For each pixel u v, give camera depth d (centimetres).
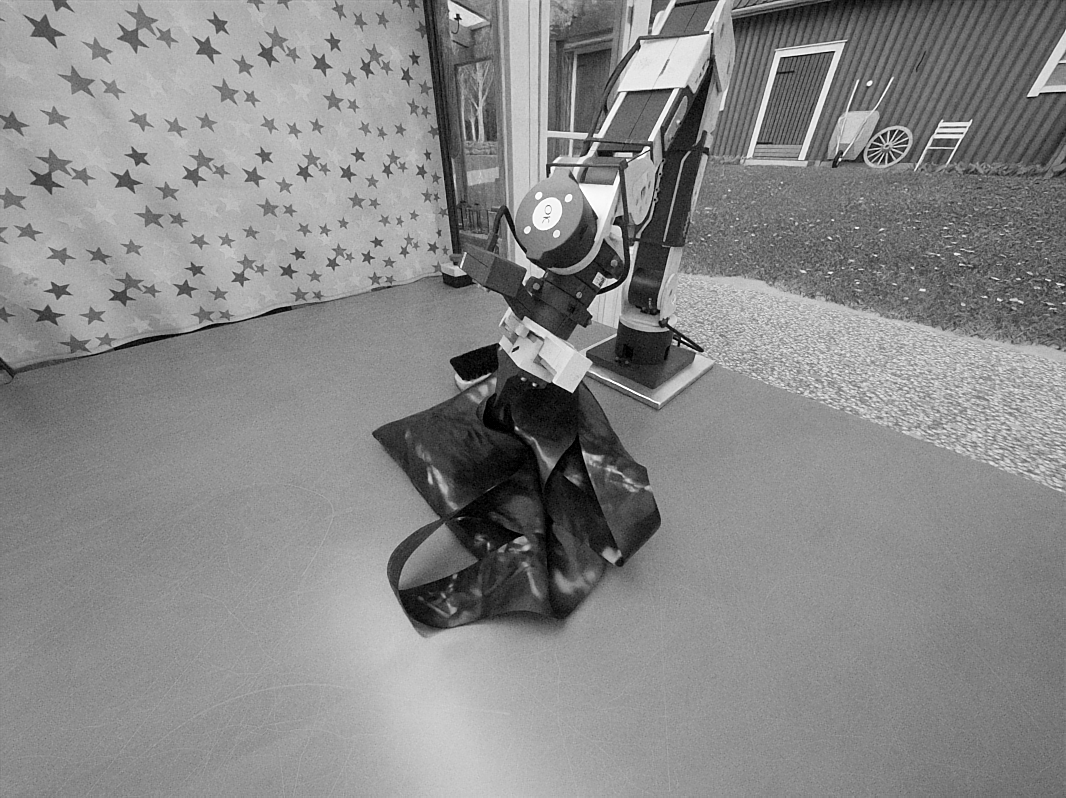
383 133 86.5
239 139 69.5
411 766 22.6
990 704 25.3
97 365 63.8
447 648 28.0
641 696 25.7
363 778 22.1
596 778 22.2
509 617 30.0
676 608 30.7
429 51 83.6
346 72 75.8
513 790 21.8
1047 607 30.8
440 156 98.1
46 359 64.9
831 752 23.2
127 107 58.6
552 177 28.5
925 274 371.4
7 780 21.6
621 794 21.7
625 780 22.2
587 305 35.9
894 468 44.7
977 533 37.0
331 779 22.0
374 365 64.7
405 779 22.1
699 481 42.6
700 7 36.6
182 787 21.6
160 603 30.5
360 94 79.2
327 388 58.3
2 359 59.5
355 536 36.1
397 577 28.2
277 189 76.3
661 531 36.9
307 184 79.7
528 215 29.3
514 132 134.6
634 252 52.8
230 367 63.6
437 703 25.2
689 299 329.5
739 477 43.2
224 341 72.2
